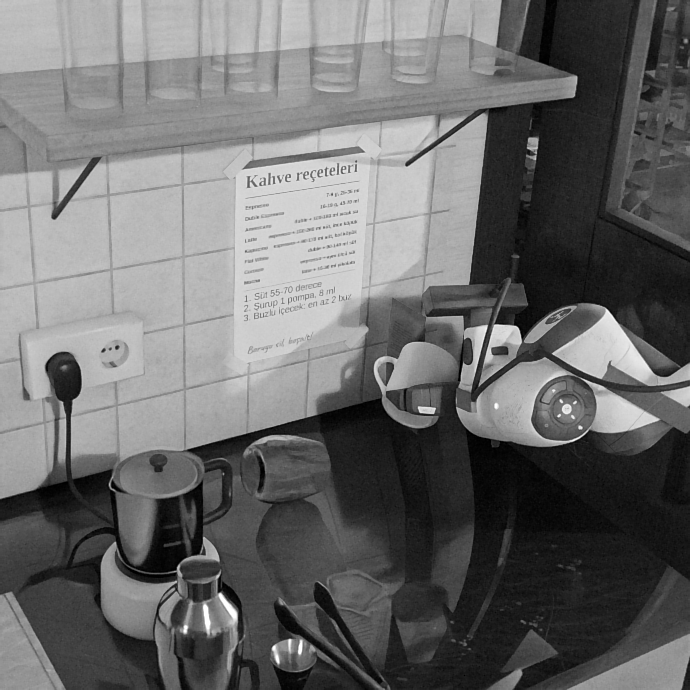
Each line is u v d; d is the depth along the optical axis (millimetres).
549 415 1187
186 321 1572
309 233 1618
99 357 1476
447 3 1592
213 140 1209
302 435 1717
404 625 1354
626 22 1567
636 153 5074
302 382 1728
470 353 1324
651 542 1727
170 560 1282
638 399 1244
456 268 1810
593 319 1244
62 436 1544
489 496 1601
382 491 1598
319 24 1500
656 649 1425
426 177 1689
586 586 1437
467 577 1440
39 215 1395
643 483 1717
